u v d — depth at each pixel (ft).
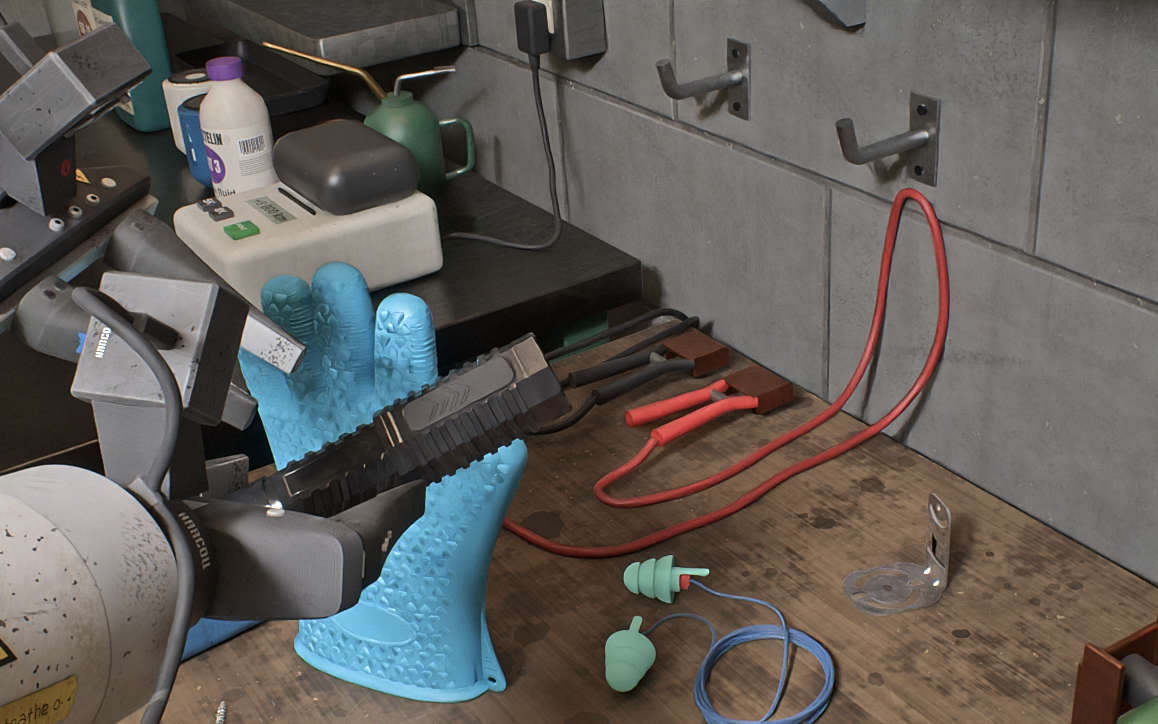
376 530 1.534
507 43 4.808
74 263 1.773
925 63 3.186
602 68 4.346
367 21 5.361
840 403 3.549
